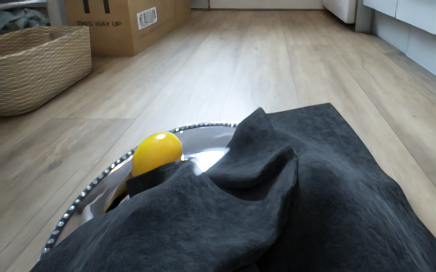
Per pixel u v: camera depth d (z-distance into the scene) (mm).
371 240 240
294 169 302
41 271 226
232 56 853
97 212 303
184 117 512
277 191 303
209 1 1668
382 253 232
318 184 282
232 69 747
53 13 870
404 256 237
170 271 198
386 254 233
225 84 654
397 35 937
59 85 595
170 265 204
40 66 538
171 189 271
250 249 242
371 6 1036
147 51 895
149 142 344
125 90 619
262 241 251
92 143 436
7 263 261
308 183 285
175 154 347
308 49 930
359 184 309
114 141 441
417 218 307
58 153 413
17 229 295
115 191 332
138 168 324
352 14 1174
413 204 330
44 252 248
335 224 254
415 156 413
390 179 353
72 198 334
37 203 327
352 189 289
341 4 1253
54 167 384
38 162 394
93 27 827
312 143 417
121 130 470
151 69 743
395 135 463
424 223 306
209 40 1030
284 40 1038
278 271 244
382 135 463
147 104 558
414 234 284
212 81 670
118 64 778
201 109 540
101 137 451
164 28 1092
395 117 518
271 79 684
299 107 551
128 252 209
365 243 237
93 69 740
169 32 1145
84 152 415
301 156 338
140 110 535
